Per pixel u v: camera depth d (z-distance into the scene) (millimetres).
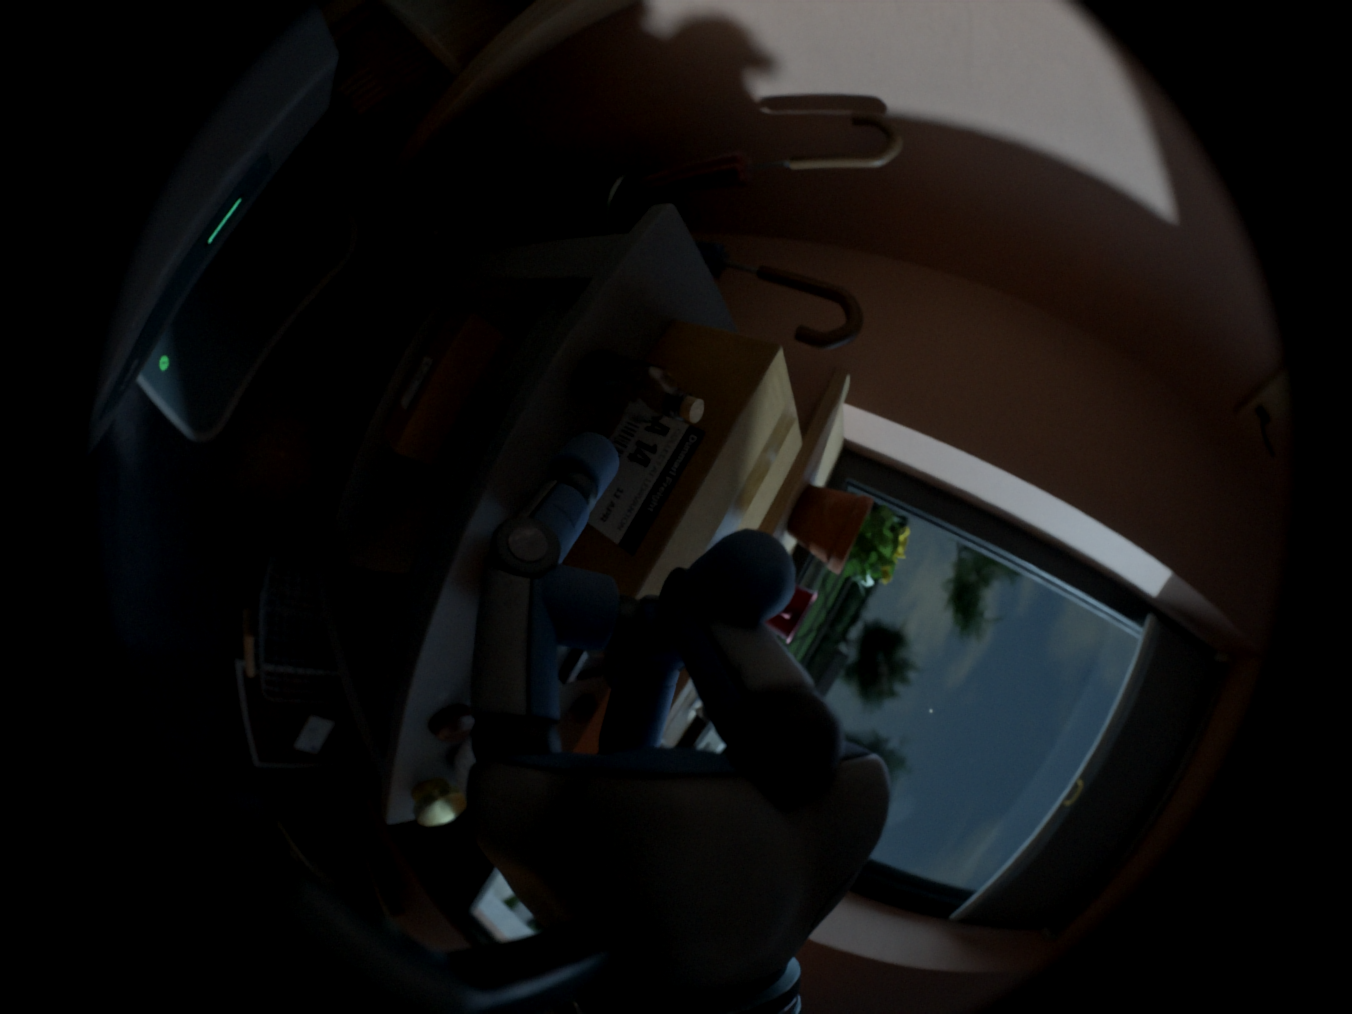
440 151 480
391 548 633
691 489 244
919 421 459
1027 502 405
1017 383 403
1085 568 400
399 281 578
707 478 247
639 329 286
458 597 235
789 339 581
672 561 255
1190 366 173
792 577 86
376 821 702
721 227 712
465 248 670
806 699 57
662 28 263
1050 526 407
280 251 226
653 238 252
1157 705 188
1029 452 375
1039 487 358
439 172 511
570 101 458
